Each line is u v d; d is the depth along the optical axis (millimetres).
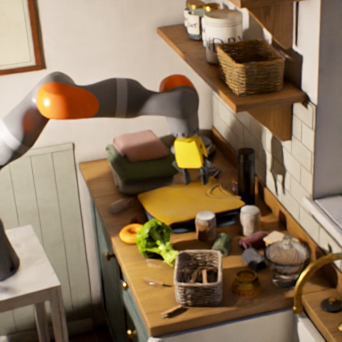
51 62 3188
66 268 3621
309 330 2375
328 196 2597
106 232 2930
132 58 3276
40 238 3516
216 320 2420
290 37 2481
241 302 2449
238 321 2432
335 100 2450
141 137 3191
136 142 3156
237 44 2655
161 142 3147
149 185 3107
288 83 2577
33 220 3468
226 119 3305
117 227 2897
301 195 2652
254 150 2908
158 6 3210
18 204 3414
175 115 2543
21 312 3657
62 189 3441
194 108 2553
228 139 3326
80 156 3403
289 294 2473
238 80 2473
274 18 2438
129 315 2912
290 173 2714
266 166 2934
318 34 2338
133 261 2688
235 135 3226
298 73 2530
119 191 3139
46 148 3331
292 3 2433
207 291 2410
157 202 2927
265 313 2460
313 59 2402
